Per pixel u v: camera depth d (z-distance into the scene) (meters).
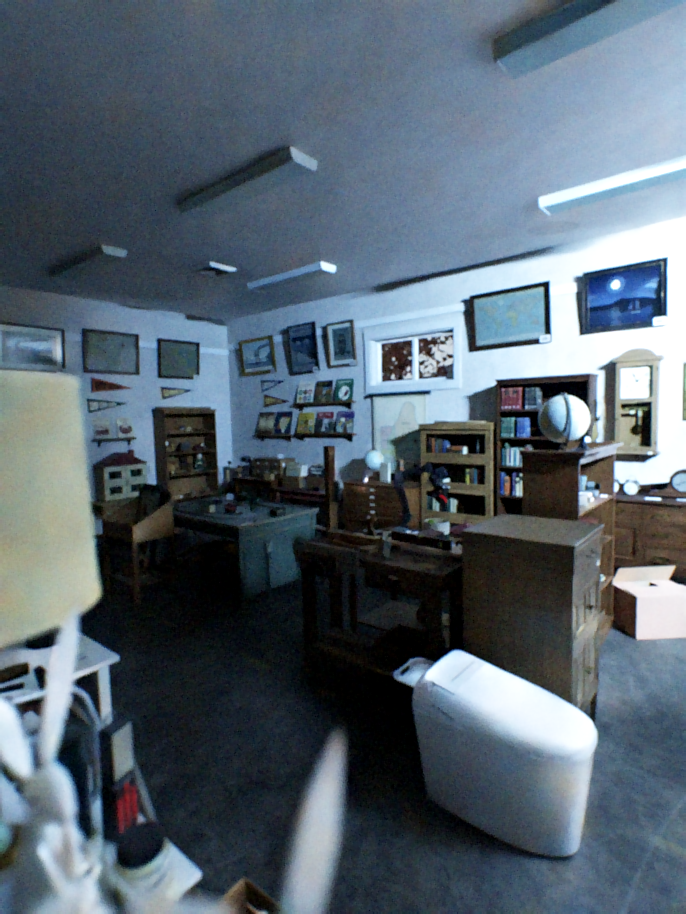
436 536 3.163
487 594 2.484
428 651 2.653
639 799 2.133
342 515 7.077
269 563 4.520
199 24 2.088
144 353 7.300
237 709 2.868
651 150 3.198
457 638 2.832
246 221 4.185
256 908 1.521
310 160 3.177
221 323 8.318
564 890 1.737
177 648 3.654
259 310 7.645
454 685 2.068
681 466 4.476
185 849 1.941
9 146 2.968
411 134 2.947
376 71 2.400
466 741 1.973
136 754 2.502
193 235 4.472
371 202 3.873
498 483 5.274
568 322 4.986
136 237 4.486
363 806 2.133
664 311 4.439
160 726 2.726
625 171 3.471
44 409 0.593
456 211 4.086
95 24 2.074
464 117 2.791
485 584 2.487
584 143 3.094
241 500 5.458
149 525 4.610
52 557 0.595
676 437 4.483
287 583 5.028
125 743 1.096
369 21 2.094
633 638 3.633
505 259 5.338
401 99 2.618
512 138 3.017
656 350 4.530
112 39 2.158
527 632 2.369
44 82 2.419
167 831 2.028
